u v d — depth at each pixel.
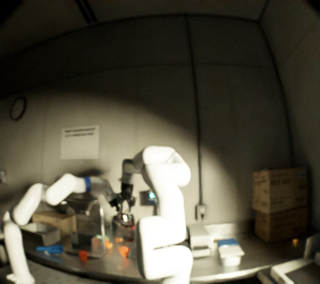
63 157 1.618
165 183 0.566
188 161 1.547
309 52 0.983
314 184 1.125
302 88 1.213
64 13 1.481
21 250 0.584
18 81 1.818
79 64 1.751
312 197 1.136
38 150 1.655
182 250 0.535
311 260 0.553
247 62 1.634
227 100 1.593
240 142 1.539
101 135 1.624
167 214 0.544
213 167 1.528
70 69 1.752
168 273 0.485
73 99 1.695
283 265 0.614
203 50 1.676
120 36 1.764
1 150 1.704
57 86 1.736
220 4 1.538
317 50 0.873
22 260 0.566
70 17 1.579
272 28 1.442
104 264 0.908
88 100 1.680
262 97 1.578
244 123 1.558
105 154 1.599
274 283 0.562
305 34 0.945
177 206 0.555
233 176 1.507
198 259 0.996
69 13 1.507
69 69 1.754
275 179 1.126
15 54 1.890
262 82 1.597
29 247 0.913
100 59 1.737
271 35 1.512
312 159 1.166
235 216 1.462
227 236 1.381
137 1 1.528
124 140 1.604
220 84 1.617
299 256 0.732
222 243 1.040
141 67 1.688
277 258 0.799
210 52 1.669
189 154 1.554
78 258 0.936
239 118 1.566
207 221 1.473
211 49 1.673
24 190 1.612
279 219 1.076
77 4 1.326
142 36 1.743
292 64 1.284
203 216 1.395
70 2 1.278
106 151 1.602
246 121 1.559
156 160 0.719
